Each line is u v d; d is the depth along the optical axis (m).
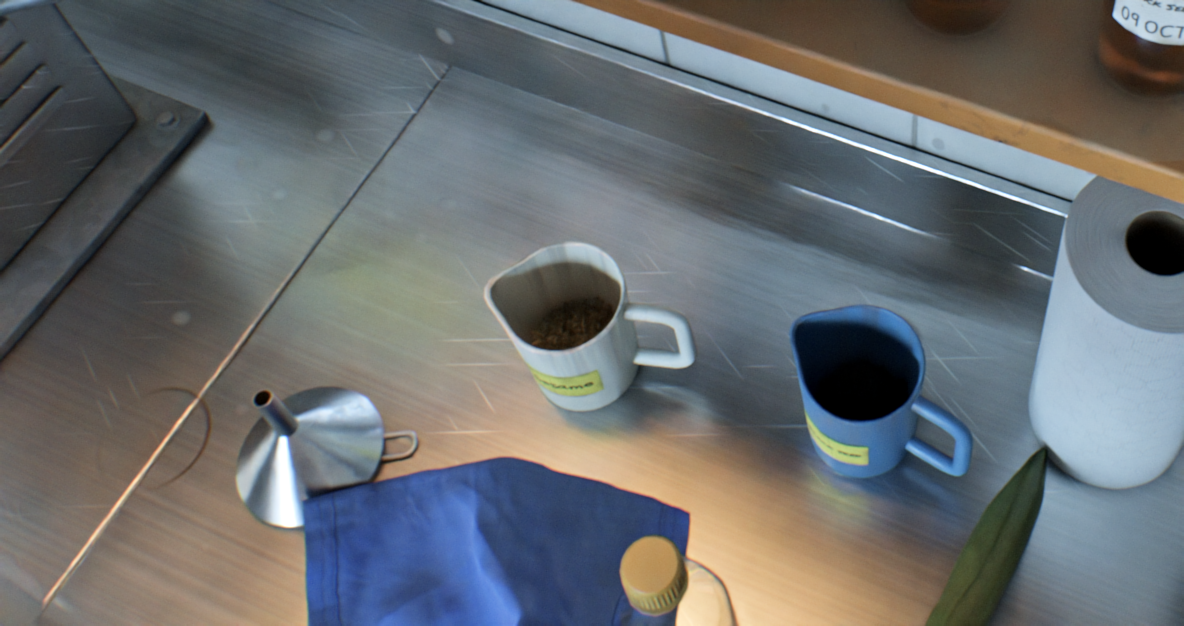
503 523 0.862
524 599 0.811
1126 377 0.770
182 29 1.143
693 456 0.912
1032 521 0.863
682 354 0.914
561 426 0.925
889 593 0.857
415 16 1.078
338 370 0.950
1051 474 0.906
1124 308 0.731
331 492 0.878
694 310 0.981
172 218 1.027
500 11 1.040
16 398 0.936
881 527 0.883
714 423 0.927
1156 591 0.859
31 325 0.970
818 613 0.849
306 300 0.984
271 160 1.060
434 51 1.111
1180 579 0.864
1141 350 0.741
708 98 0.997
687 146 1.065
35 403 0.934
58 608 0.849
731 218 1.029
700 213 1.032
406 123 1.084
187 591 0.856
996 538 0.845
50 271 0.984
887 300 0.987
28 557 0.868
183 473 0.903
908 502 0.894
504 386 0.943
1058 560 0.871
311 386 0.942
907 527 0.883
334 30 1.143
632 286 0.993
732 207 1.035
